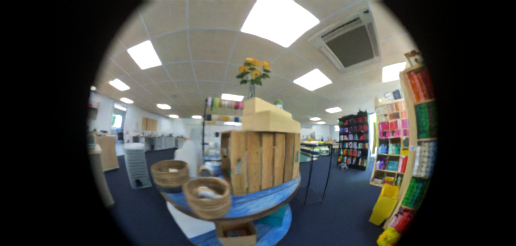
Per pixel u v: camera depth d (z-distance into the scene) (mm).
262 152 633
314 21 366
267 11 356
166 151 3532
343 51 580
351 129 2342
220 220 282
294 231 610
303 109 3625
